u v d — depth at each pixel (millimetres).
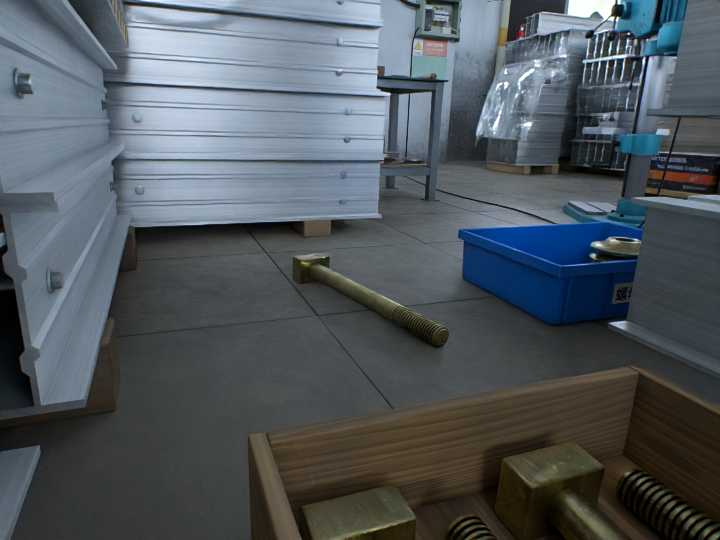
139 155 1402
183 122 1449
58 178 499
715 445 439
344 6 1519
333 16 1483
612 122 1997
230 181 1540
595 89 4082
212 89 1453
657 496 424
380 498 376
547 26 4479
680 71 607
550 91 4000
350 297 1015
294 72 1522
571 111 4344
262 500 333
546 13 4422
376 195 1721
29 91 464
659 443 490
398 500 375
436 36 4778
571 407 483
